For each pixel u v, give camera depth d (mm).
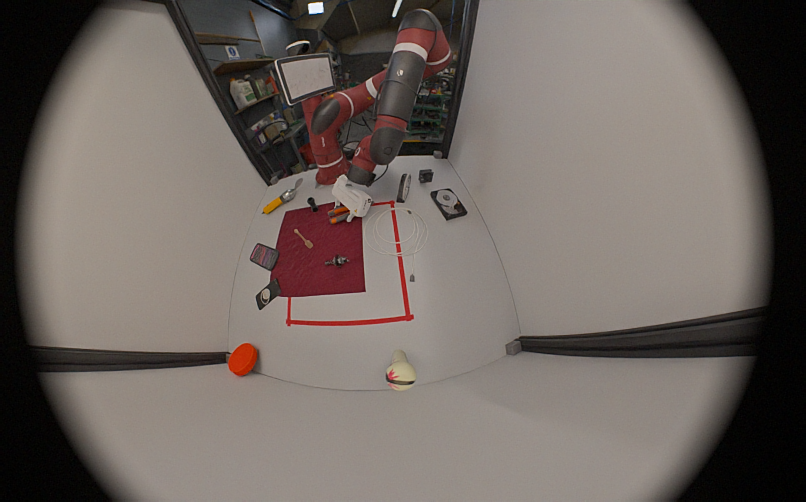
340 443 91
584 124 82
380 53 2754
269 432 68
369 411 188
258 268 452
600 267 113
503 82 213
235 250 451
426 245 497
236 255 454
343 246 496
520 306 357
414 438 105
